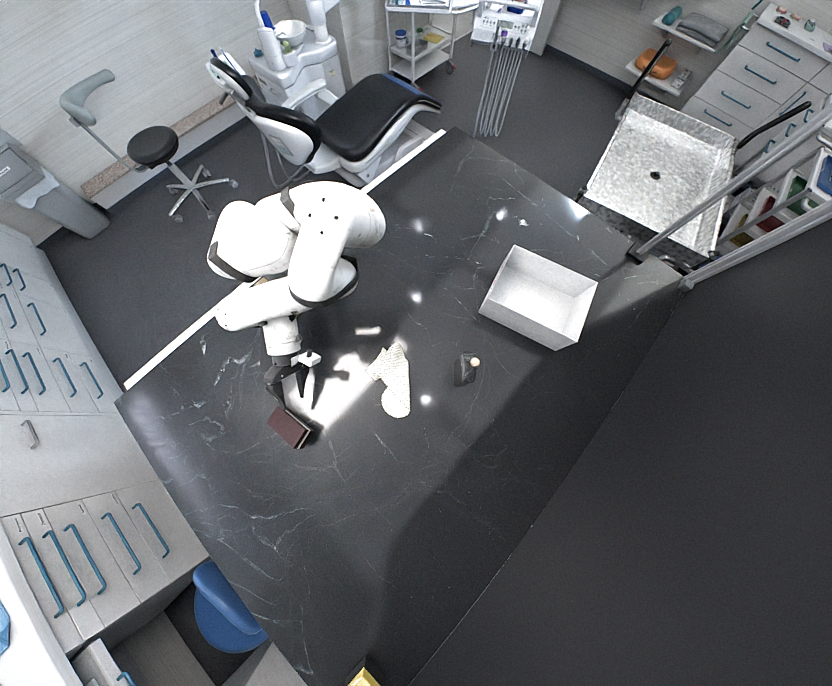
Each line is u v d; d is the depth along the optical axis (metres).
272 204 0.478
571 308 0.791
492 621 0.492
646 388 0.645
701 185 1.248
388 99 1.693
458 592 0.577
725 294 0.637
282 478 0.654
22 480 0.825
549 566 0.489
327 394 0.721
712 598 0.266
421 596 0.575
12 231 1.716
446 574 0.588
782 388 0.367
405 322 0.787
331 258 0.403
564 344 0.697
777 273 0.531
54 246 1.982
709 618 0.255
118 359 1.681
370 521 0.624
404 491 0.645
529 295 0.811
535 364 0.745
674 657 0.253
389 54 2.313
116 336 1.733
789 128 1.426
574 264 0.848
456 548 0.605
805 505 0.255
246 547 0.605
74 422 1.152
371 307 0.803
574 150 2.263
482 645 0.465
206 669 1.168
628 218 1.088
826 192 1.061
